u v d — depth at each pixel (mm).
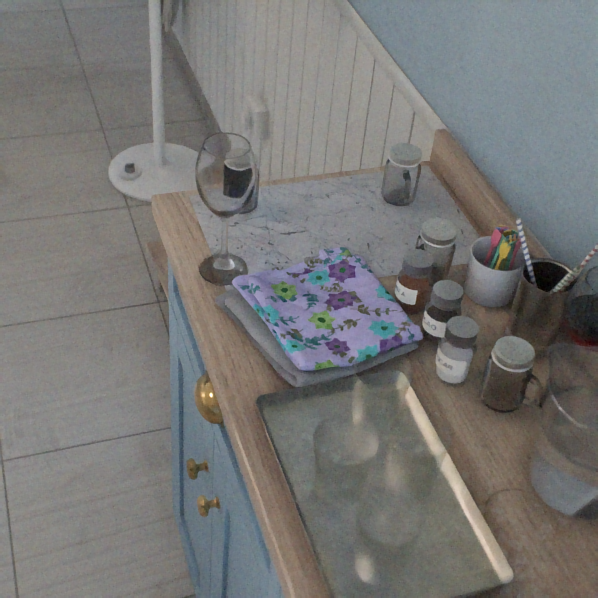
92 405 2373
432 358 1292
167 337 2571
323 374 1225
